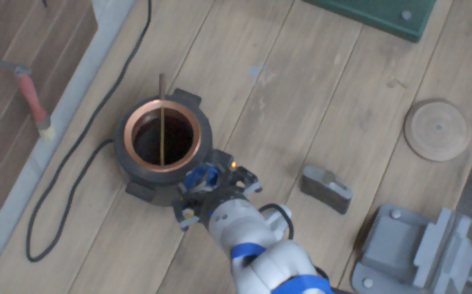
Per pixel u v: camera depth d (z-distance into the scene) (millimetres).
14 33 1459
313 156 1877
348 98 1918
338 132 1893
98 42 1890
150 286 1793
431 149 1855
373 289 1772
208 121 1774
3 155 1595
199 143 1743
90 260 1811
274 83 1930
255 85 1929
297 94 1921
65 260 1811
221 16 1983
